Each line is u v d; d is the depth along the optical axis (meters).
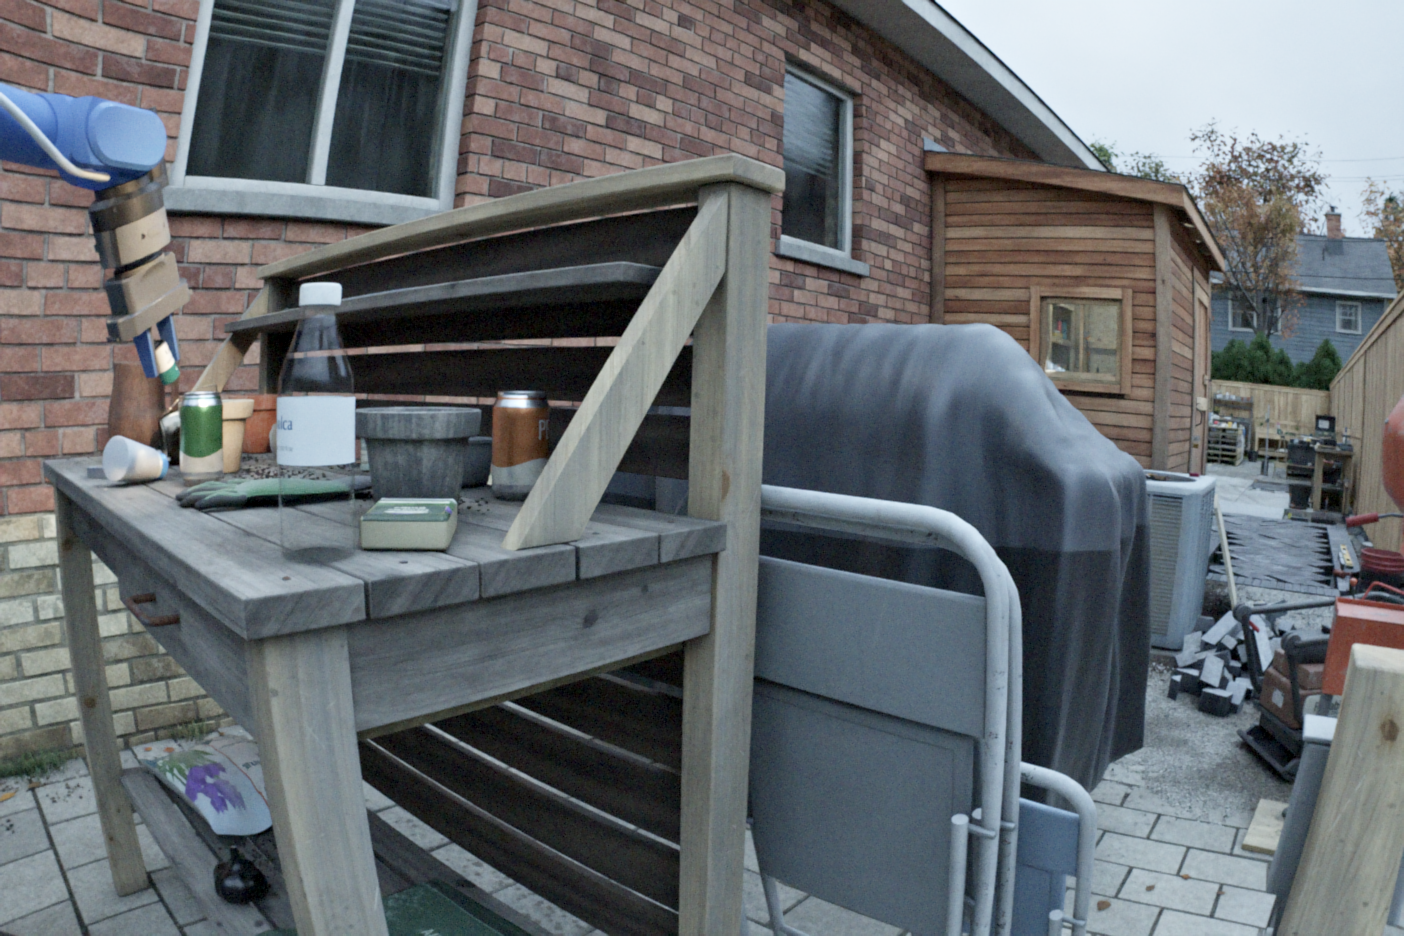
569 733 1.158
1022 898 1.066
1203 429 6.460
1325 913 0.680
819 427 1.882
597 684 1.098
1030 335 5.285
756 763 1.135
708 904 0.962
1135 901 1.599
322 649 0.565
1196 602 3.684
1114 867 1.760
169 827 1.226
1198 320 5.955
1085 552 1.580
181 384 2.126
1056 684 1.549
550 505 0.730
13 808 1.591
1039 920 1.060
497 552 0.696
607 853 1.119
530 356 1.132
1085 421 1.943
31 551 1.776
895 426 1.768
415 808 1.431
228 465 1.145
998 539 1.716
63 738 1.857
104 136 0.615
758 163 0.877
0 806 1.594
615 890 1.121
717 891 0.972
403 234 1.219
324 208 2.398
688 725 0.954
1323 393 18.063
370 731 0.649
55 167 0.607
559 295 0.969
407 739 1.416
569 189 0.991
